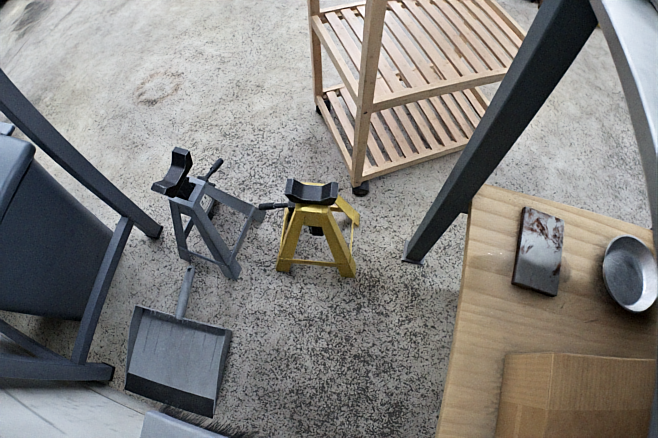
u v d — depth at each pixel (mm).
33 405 416
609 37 139
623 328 462
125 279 836
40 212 537
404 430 722
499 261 504
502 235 520
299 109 1043
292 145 994
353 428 723
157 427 458
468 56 676
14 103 369
